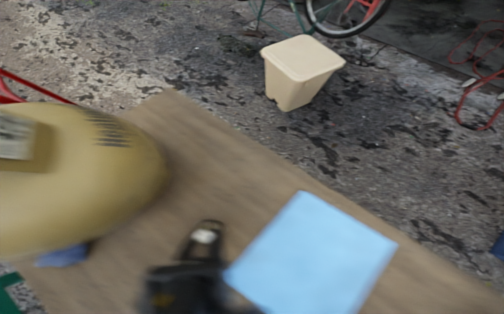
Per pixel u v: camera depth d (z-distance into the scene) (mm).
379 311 275
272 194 348
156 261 304
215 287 214
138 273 297
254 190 351
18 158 137
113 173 194
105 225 213
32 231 158
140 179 227
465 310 274
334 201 341
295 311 273
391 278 292
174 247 312
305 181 357
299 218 327
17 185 151
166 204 341
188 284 195
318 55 1072
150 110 430
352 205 338
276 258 301
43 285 291
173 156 381
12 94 485
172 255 307
